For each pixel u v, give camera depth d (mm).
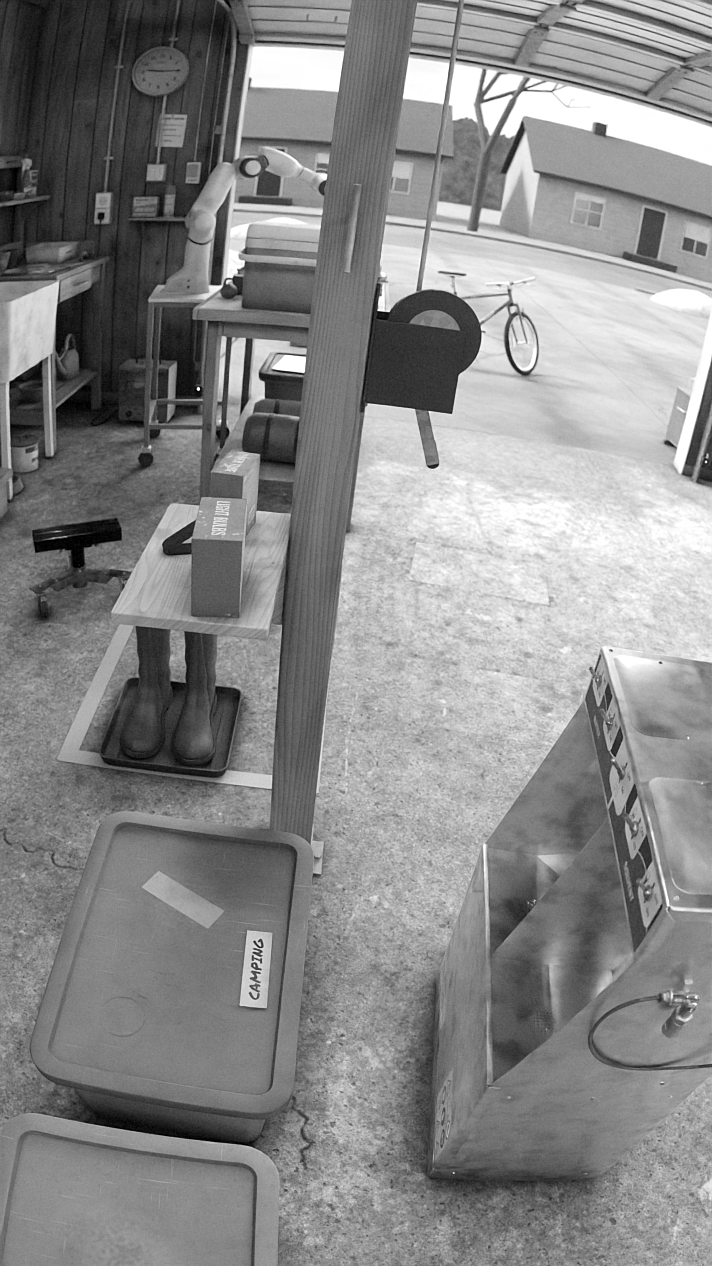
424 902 1682
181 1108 974
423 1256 1005
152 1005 1100
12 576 2574
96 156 3392
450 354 1100
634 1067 863
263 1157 909
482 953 1112
